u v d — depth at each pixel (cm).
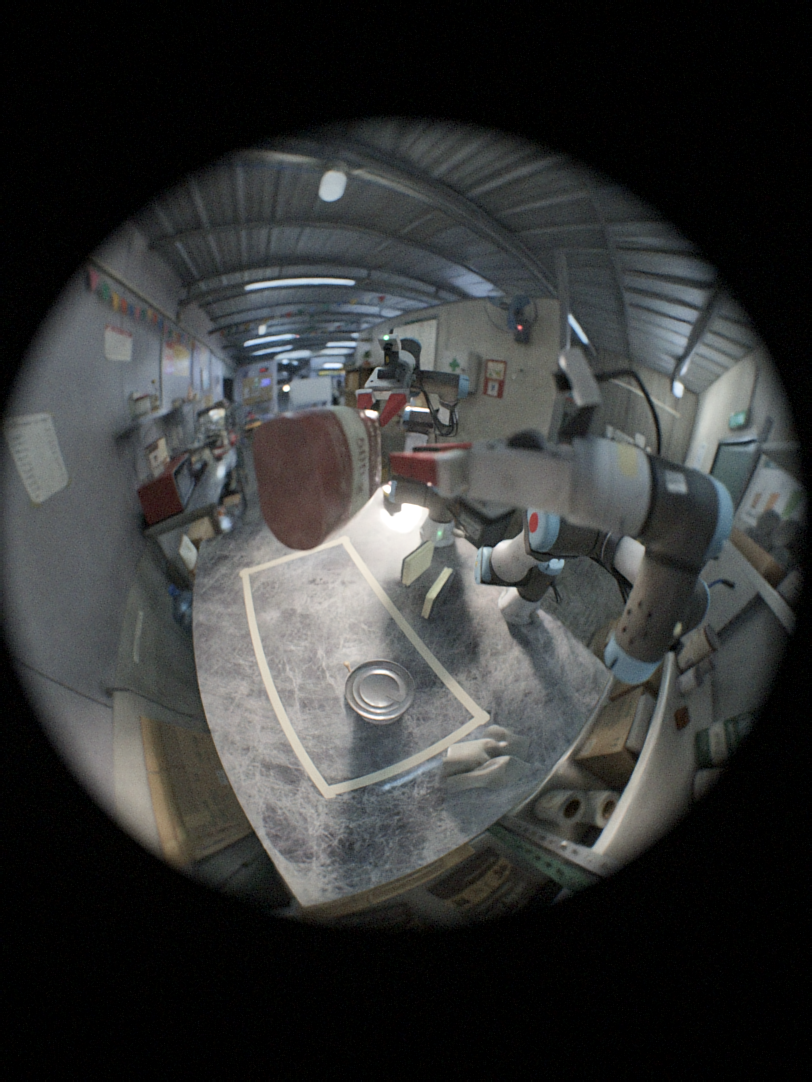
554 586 44.0
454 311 133.2
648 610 6.5
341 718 32.3
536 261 47.1
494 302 81.8
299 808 10.5
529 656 44.0
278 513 18.2
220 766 27.3
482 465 13.7
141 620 44.7
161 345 48.5
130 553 50.4
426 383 46.7
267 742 22.9
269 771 16.6
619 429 185.9
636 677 5.5
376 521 87.5
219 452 166.9
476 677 41.2
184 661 68.4
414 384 47.7
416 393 51.4
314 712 32.4
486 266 86.7
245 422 346.8
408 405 240.1
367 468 24.3
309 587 60.1
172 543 107.4
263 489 17.5
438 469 14.7
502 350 120.8
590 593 153.0
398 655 46.2
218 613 46.7
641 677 5.1
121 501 45.5
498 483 13.5
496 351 125.5
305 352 578.3
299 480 16.2
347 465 19.2
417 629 52.2
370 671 29.0
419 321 171.1
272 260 61.8
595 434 230.3
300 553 70.7
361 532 81.6
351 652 45.9
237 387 528.4
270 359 538.8
